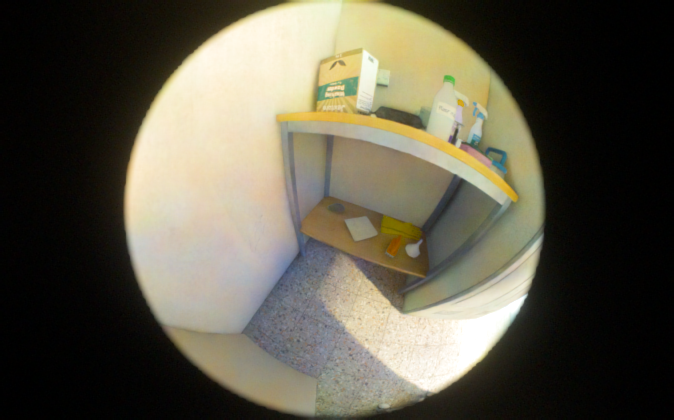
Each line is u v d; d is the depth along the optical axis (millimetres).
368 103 296
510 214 120
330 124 265
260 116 254
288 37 123
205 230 208
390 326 476
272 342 357
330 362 314
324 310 561
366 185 756
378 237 633
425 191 602
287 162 388
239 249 341
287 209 568
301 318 507
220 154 200
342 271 773
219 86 105
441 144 175
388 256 543
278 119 289
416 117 248
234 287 326
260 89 201
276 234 539
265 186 391
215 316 213
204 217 201
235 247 322
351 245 583
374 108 471
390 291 662
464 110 252
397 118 273
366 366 288
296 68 244
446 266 353
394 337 415
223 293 270
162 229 88
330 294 643
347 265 811
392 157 588
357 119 224
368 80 235
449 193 488
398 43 181
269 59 151
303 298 604
